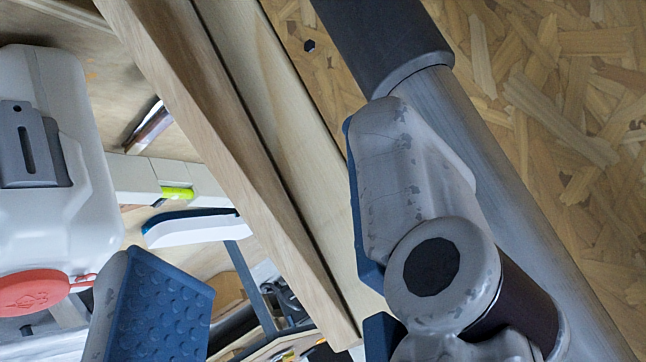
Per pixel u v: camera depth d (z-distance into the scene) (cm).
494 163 24.6
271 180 37.5
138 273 13.8
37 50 47.7
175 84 35.8
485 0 33.1
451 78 26.2
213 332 574.3
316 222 36.9
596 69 30.4
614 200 29.6
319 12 28.6
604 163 29.9
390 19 26.2
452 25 33.9
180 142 72.8
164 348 13.5
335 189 36.4
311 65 37.9
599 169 30.0
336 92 36.9
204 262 321.7
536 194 31.3
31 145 41.9
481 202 24.2
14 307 42.2
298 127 37.9
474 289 7.9
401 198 9.6
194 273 329.6
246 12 40.3
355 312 35.3
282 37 39.0
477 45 33.2
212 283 350.2
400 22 26.2
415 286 8.3
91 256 43.2
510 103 32.2
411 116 10.6
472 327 8.1
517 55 32.2
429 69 25.9
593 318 22.6
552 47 31.4
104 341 12.7
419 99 25.6
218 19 41.3
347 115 36.5
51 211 40.6
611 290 29.4
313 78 37.7
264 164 37.9
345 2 27.0
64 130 45.2
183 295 14.5
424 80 25.8
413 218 9.3
